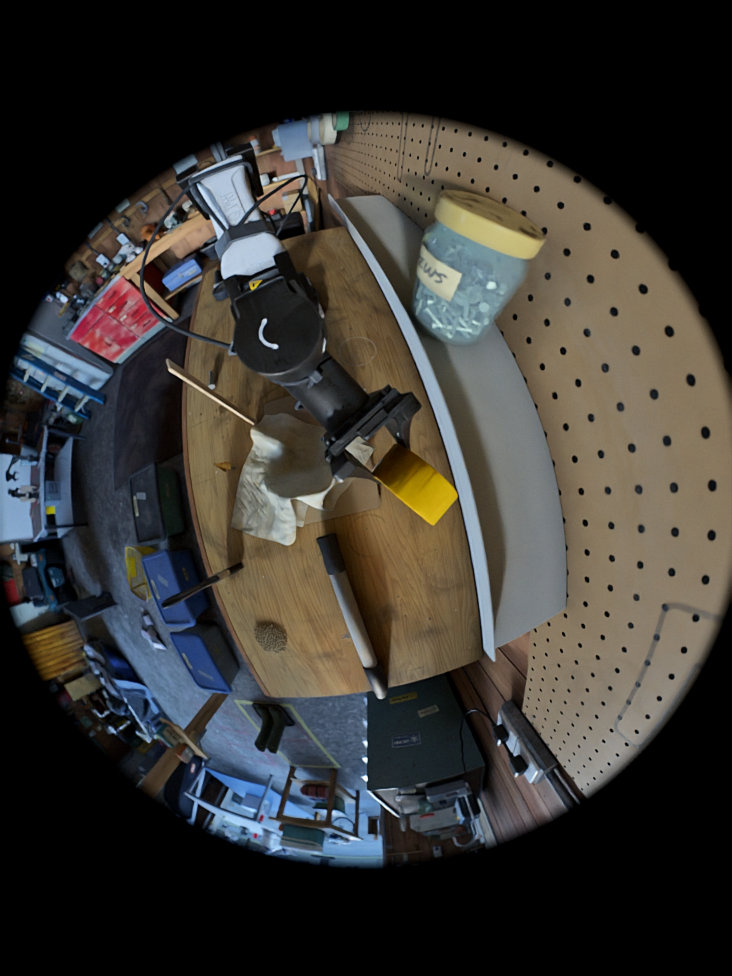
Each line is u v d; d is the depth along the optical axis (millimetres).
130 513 1326
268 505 434
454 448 137
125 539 1316
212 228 847
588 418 98
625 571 78
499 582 141
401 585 431
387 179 121
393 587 431
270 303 97
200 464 439
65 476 1106
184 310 1405
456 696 811
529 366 135
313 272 461
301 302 100
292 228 529
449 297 101
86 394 1054
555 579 141
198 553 1319
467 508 140
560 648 141
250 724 1250
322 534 434
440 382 146
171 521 1167
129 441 1345
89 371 1018
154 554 1039
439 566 432
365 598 430
